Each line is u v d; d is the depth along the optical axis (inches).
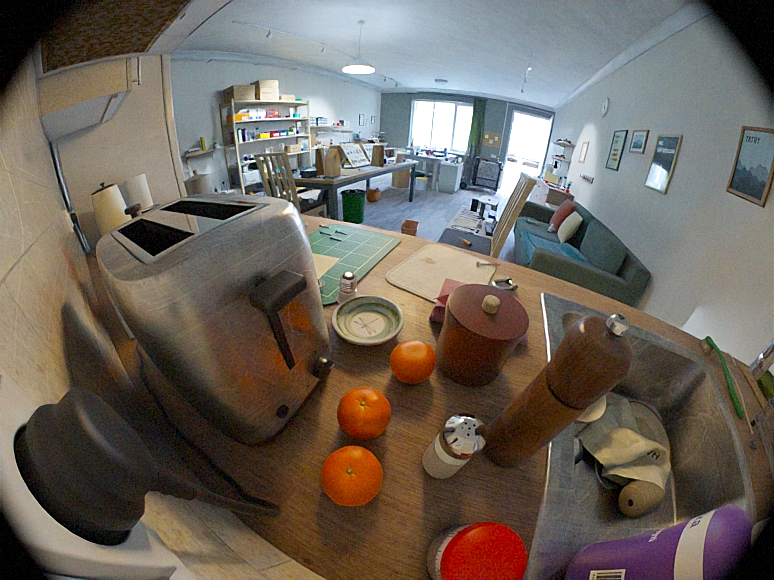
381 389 10.28
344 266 18.02
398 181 191.13
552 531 5.06
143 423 5.68
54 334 2.63
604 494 9.69
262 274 5.60
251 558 3.19
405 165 127.87
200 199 8.00
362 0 49.02
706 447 6.46
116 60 7.96
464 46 86.92
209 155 105.33
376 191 153.92
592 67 60.08
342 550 5.14
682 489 6.69
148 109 22.78
